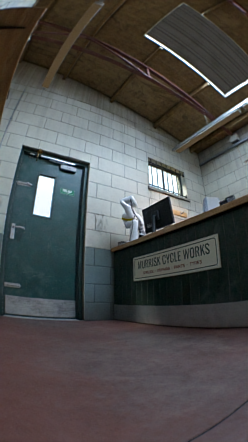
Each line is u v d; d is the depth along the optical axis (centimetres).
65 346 103.2
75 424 27.1
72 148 297.7
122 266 265.6
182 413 32.2
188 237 187.0
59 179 286.2
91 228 280.3
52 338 120.8
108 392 47.4
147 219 263.0
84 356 86.4
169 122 413.9
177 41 251.9
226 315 138.9
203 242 171.3
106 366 73.1
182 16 199.8
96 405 38.3
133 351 98.8
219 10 161.8
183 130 426.7
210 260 162.1
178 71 301.6
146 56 283.4
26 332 127.5
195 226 182.5
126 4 186.1
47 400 36.9
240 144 383.5
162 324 190.8
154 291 210.1
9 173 236.2
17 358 67.2
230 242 150.6
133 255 250.6
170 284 194.2
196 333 136.3
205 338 115.5
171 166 410.0
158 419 30.7
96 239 279.9
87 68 314.8
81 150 305.5
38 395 38.6
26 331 131.2
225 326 136.9
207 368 62.0
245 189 366.2
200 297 163.2
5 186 229.7
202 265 167.7
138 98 370.3
